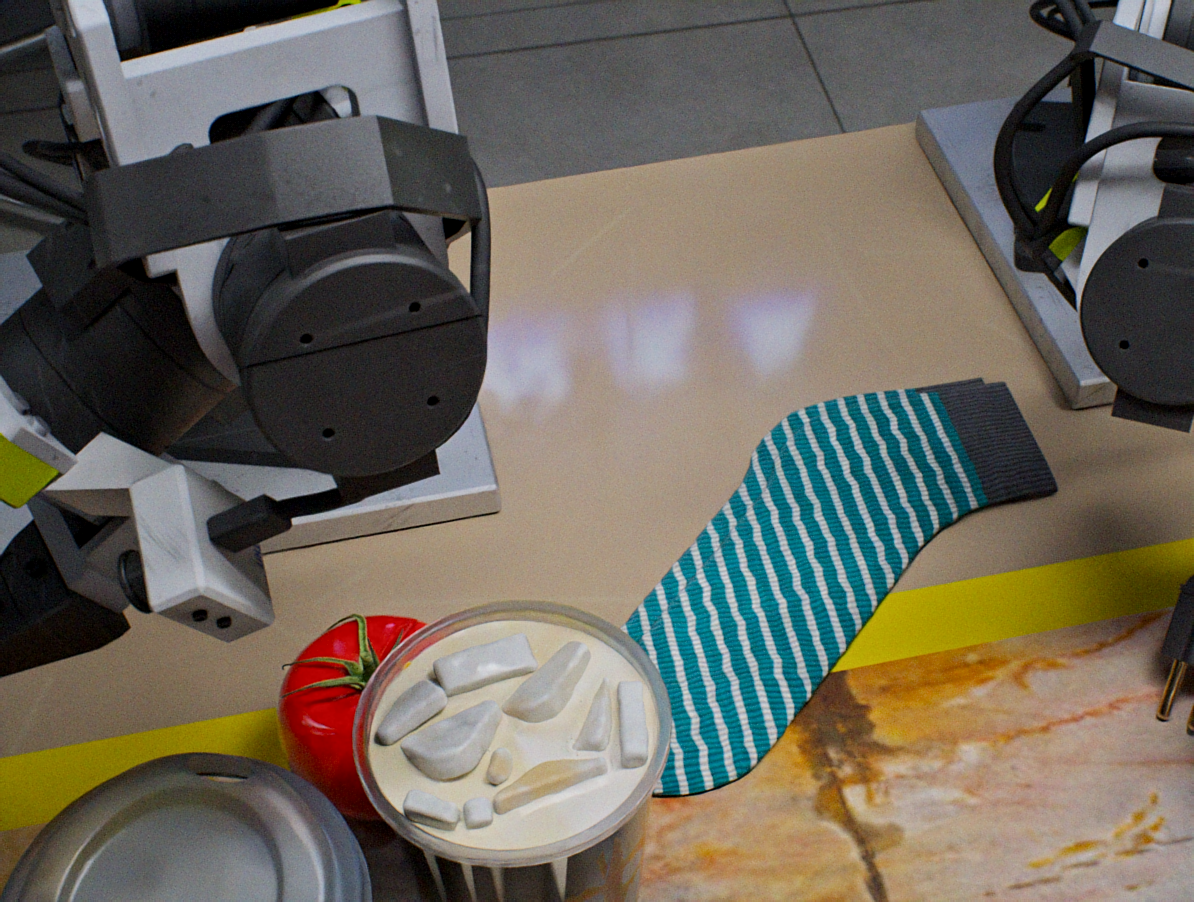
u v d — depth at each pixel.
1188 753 0.668
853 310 0.855
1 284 0.869
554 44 2.406
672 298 0.867
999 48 2.355
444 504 0.760
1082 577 0.732
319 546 0.762
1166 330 0.552
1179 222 0.545
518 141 2.253
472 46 2.412
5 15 2.519
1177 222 0.545
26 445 0.455
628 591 0.737
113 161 0.416
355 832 0.659
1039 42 2.361
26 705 0.708
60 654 0.521
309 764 0.626
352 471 0.425
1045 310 0.824
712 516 0.765
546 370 0.834
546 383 0.828
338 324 0.404
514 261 0.892
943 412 0.794
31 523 0.521
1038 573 0.734
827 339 0.841
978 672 0.699
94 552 0.507
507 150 2.240
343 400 0.414
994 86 2.294
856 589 0.725
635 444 0.797
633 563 0.748
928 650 0.709
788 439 0.790
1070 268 0.613
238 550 0.454
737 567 0.735
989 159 0.907
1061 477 0.772
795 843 0.648
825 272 0.876
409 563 0.753
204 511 0.450
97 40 0.394
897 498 0.758
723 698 0.687
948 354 0.830
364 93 0.427
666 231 0.904
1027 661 0.702
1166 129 0.566
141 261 0.440
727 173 0.936
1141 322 0.554
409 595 0.740
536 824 0.519
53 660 0.523
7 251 2.138
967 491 0.760
